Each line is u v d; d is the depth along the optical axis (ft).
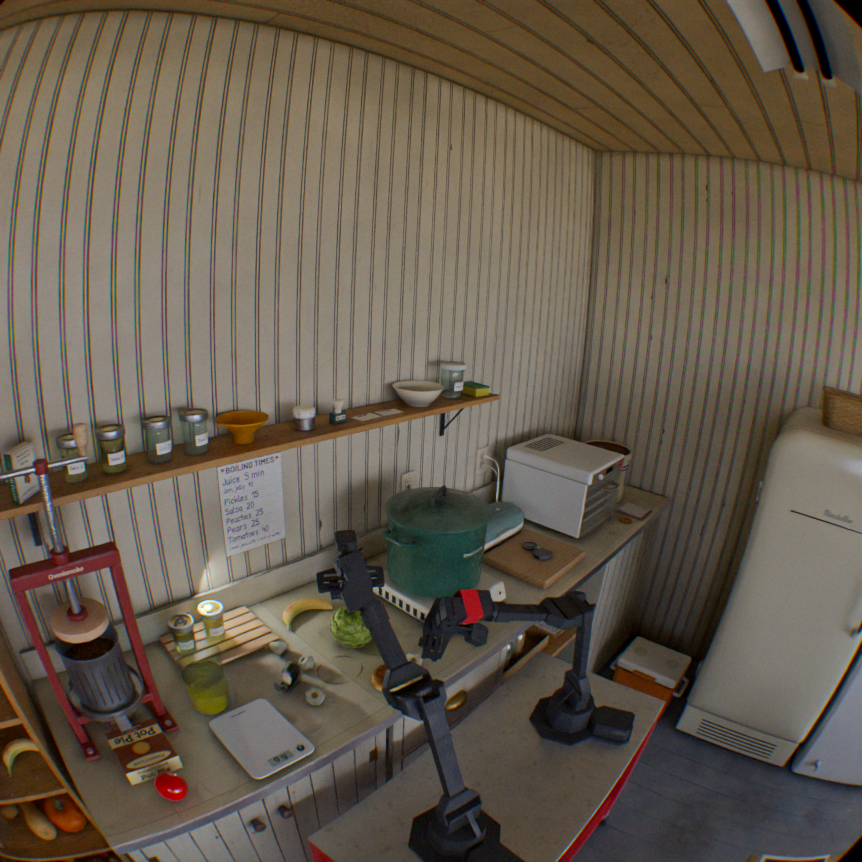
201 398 4.359
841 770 4.322
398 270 5.632
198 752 3.210
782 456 5.136
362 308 5.410
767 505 5.343
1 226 2.680
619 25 3.234
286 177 4.371
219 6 3.054
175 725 3.386
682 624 8.531
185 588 4.610
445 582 4.982
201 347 4.245
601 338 8.865
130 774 2.702
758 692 5.499
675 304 7.792
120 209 3.386
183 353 4.137
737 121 4.780
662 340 8.083
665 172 7.328
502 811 3.389
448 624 3.586
